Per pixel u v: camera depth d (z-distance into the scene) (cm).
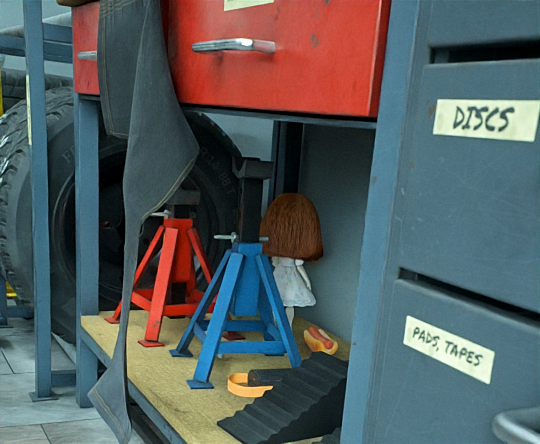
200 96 100.2
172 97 104.4
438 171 51.4
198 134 185.4
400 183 56.3
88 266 170.0
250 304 140.8
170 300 164.6
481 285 48.4
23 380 193.9
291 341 139.8
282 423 114.1
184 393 130.8
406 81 63.3
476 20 47.6
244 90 88.5
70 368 205.5
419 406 54.8
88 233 167.9
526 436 40.5
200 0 97.9
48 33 160.9
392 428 57.9
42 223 171.0
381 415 59.1
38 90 163.0
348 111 69.8
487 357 48.2
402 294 55.7
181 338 149.2
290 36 78.3
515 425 41.5
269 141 202.6
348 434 74.6
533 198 44.3
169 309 158.2
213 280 142.9
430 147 52.0
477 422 49.5
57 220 178.2
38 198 169.1
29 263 177.4
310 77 75.3
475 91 48.0
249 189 134.8
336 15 70.6
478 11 47.5
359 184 166.5
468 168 48.8
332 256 178.2
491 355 47.9
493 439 48.3
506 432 41.5
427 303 53.2
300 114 121.3
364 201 165.2
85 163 163.4
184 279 163.9
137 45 112.8
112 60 117.5
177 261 161.8
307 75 75.8
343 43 69.9
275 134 189.5
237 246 137.2
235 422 117.2
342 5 69.7
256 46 80.4
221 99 94.4
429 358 53.4
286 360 153.8
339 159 173.0
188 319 177.7
